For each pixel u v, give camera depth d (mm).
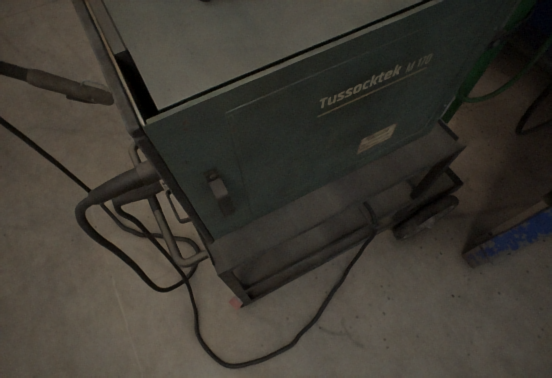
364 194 698
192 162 405
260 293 1057
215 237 637
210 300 1203
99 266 1277
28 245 1328
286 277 1075
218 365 1109
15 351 1158
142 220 1353
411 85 509
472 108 1519
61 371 1123
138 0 403
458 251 1237
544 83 1562
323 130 494
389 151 706
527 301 1150
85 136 1554
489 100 1534
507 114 1496
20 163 1505
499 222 1278
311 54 354
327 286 1205
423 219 1059
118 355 1136
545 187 1332
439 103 618
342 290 1197
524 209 1296
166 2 399
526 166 1377
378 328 1136
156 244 835
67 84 741
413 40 414
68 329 1181
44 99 1669
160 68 351
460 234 1265
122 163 1478
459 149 719
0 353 1157
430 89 552
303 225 675
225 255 655
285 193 623
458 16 414
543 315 1129
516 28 664
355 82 430
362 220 954
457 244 1249
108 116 1600
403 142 701
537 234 881
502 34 641
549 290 1163
